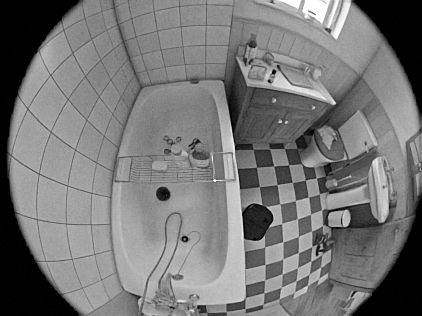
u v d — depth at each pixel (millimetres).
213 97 836
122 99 636
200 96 962
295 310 498
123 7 200
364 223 578
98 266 255
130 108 752
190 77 869
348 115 903
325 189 1165
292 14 319
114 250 415
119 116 631
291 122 902
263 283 771
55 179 187
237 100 843
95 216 376
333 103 595
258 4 321
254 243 955
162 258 643
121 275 354
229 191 590
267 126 967
